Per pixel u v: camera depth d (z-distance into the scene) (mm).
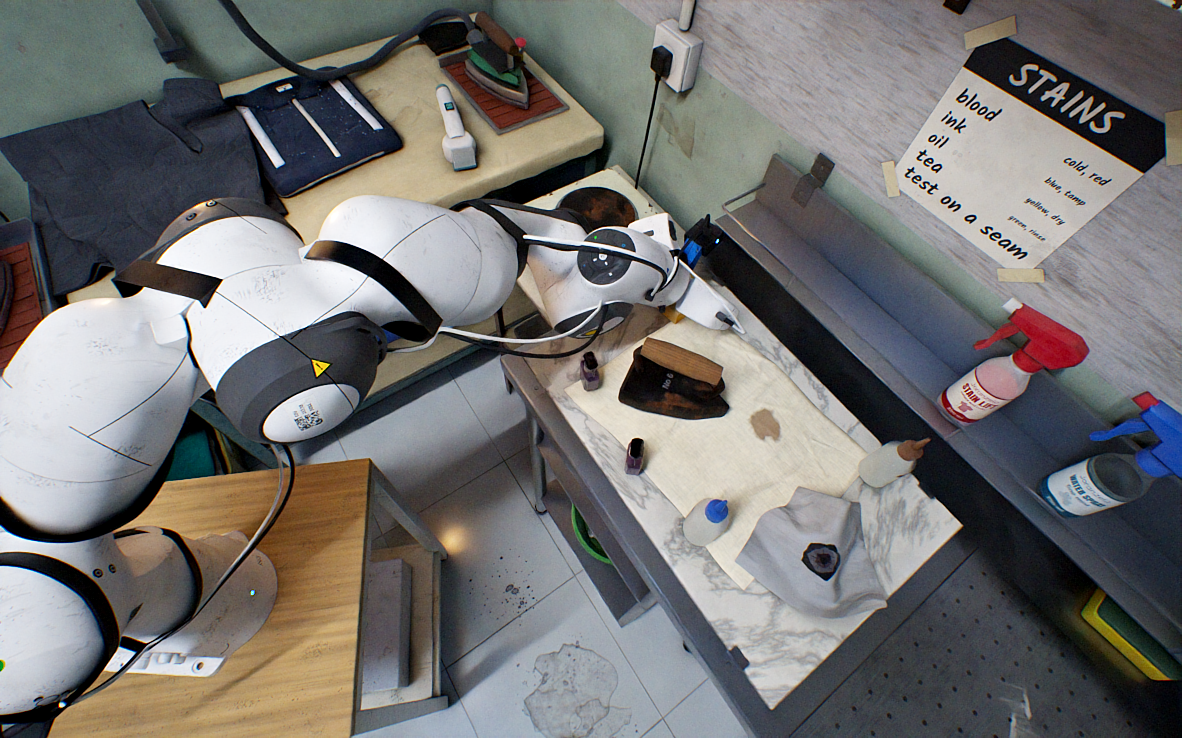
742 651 642
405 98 1249
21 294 912
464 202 561
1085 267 609
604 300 671
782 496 744
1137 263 569
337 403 394
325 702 710
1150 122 511
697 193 1127
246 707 703
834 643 652
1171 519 635
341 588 783
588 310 684
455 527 1572
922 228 750
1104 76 523
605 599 1335
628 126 1223
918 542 721
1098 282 606
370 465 888
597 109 1298
